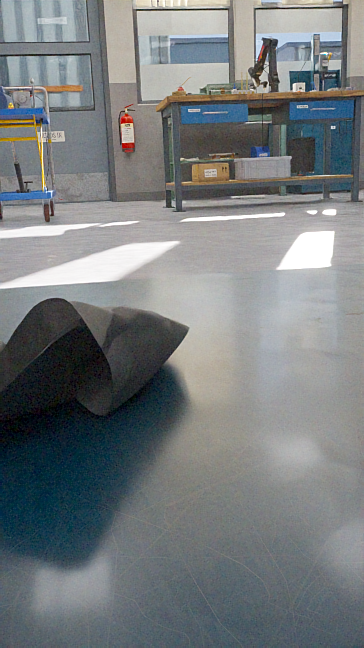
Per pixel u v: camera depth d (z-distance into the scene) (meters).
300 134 6.788
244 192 7.371
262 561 0.184
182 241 2.794
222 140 7.195
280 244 2.520
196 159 6.865
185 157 7.178
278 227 3.241
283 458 0.248
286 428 0.277
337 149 6.834
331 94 4.837
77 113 7.016
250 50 7.010
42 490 0.232
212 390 0.329
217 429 0.279
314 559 0.184
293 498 0.218
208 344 0.416
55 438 0.277
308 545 0.191
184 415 0.297
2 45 6.744
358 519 0.204
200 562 0.185
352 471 0.235
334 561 0.183
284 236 2.805
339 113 4.910
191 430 0.279
